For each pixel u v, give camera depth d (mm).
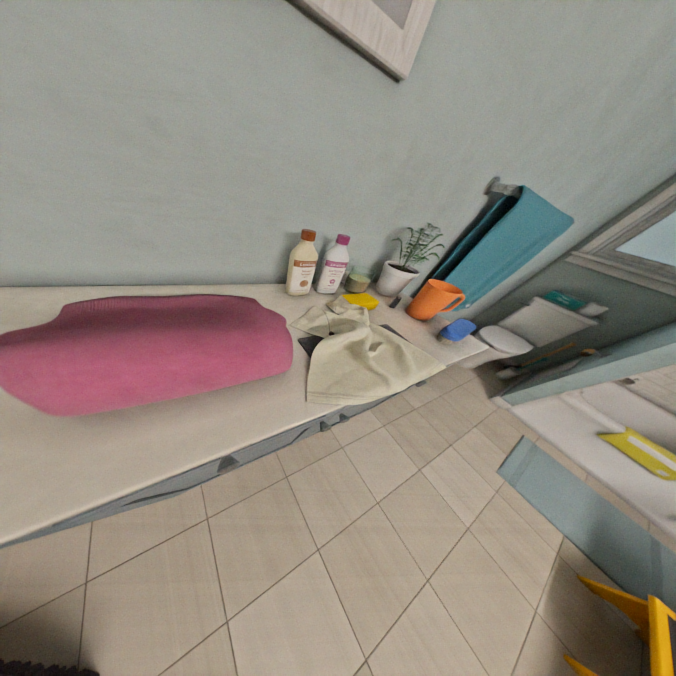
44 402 170
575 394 1213
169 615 545
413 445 1096
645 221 1225
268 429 259
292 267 469
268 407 282
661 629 608
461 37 317
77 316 304
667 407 1316
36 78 214
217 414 258
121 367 193
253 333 271
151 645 508
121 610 535
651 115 635
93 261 369
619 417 1434
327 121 337
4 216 284
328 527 758
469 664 596
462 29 310
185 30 225
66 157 263
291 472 867
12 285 351
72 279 380
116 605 539
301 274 487
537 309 1545
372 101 339
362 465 956
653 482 1027
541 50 374
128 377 196
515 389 1473
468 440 1203
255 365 251
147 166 298
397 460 1013
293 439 731
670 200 1118
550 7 329
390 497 880
